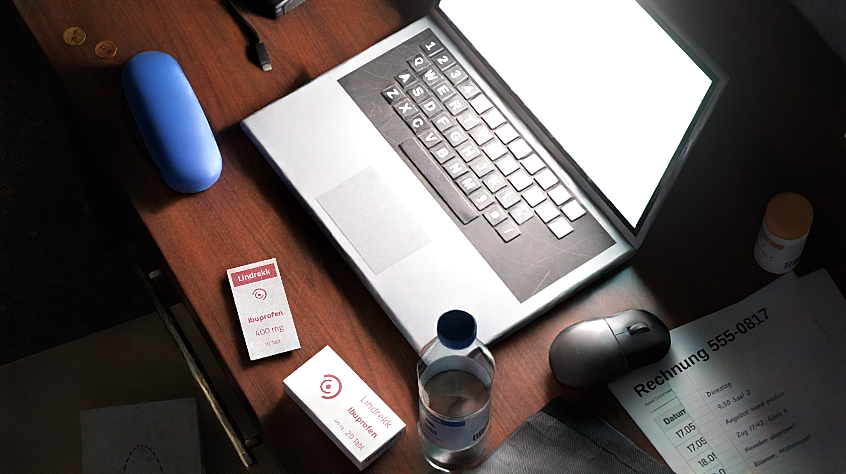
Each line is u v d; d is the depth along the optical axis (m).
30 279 2.550
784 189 1.739
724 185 1.741
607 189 1.691
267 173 1.750
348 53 1.819
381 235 1.697
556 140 1.728
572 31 1.658
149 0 1.853
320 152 1.743
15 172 2.638
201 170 1.712
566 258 1.684
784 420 1.616
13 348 2.497
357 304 1.679
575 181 1.725
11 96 2.703
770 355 1.648
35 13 1.845
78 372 1.957
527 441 1.606
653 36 1.576
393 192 1.720
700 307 1.676
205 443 1.916
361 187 1.723
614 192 1.685
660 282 1.689
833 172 1.650
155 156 1.724
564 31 1.667
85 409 1.936
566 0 1.651
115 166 1.755
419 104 1.768
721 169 1.750
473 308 1.659
